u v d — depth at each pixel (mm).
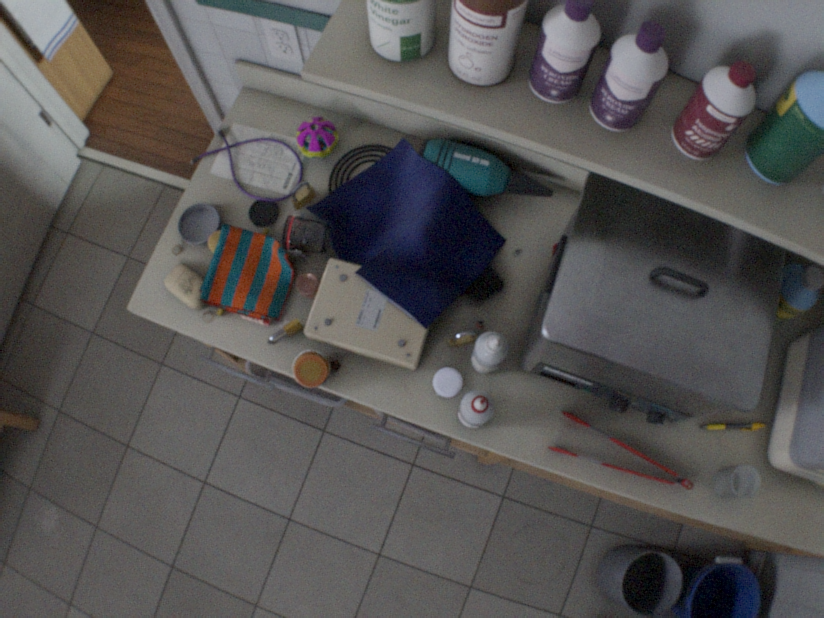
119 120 2281
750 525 1018
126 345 2026
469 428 1072
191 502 1883
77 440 1931
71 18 1891
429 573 1833
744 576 1628
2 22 1653
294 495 1896
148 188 2193
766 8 638
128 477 1901
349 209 1177
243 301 1108
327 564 1836
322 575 1826
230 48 1169
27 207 1976
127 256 2119
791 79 724
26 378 1988
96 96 2304
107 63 2366
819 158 782
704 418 1075
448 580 1826
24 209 1963
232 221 1179
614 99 725
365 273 1079
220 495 1892
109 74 2328
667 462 1054
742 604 1635
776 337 1119
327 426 1958
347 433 1952
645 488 1041
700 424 1072
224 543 1849
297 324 1074
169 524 1861
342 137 1231
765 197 761
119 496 1882
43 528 1841
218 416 1963
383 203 1173
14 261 1982
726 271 856
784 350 1111
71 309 2061
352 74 806
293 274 1135
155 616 1775
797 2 607
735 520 1021
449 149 1126
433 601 1806
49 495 1874
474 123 787
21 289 2061
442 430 1071
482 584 1821
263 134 1233
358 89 805
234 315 1126
